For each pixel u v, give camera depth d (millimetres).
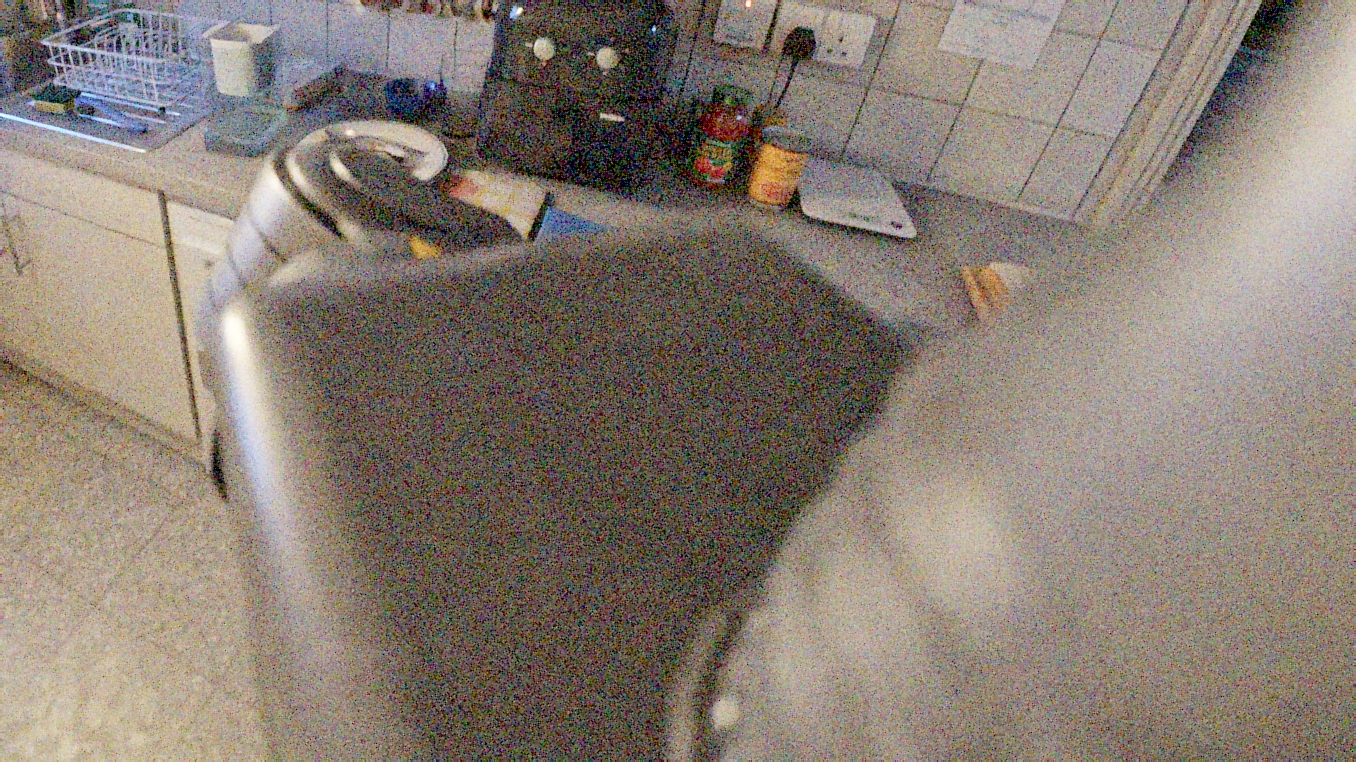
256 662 132
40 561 1521
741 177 1084
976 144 968
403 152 1135
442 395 133
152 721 1223
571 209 1022
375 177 261
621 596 96
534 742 80
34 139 1327
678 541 103
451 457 120
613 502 110
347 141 1178
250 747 1179
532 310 153
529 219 982
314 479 119
